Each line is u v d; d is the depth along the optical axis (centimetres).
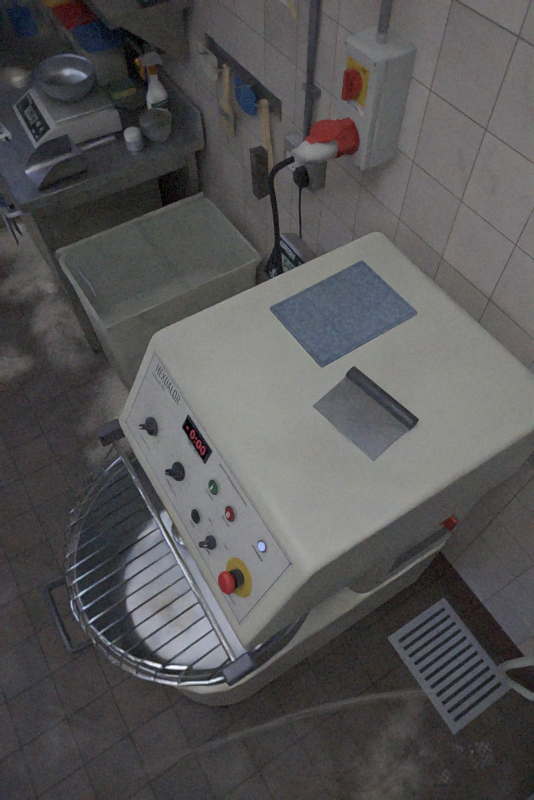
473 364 106.9
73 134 201.4
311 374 105.8
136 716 186.8
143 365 115.3
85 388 255.6
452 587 205.9
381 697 189.5
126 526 158.5
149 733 184.3
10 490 229.4
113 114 203.1
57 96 196.7
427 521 110.2
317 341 109.4
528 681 188.3
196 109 200.7
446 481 94.4
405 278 118.8
